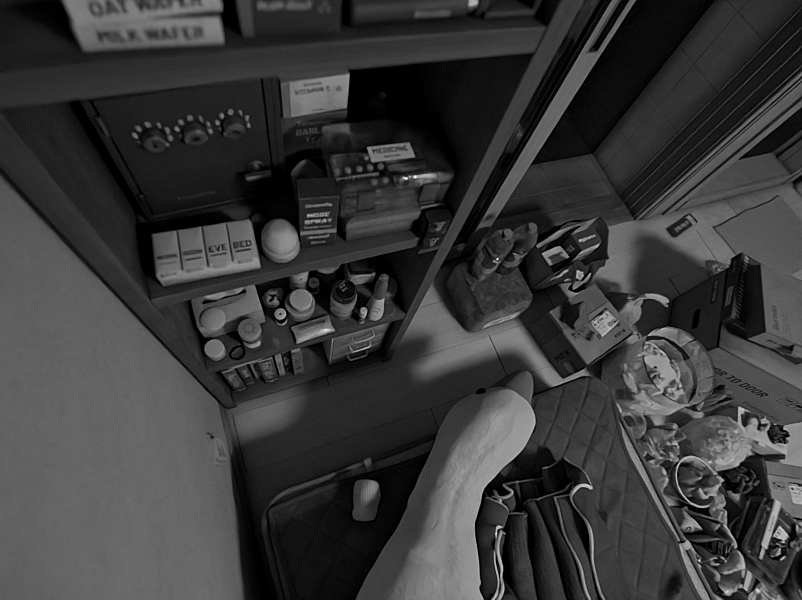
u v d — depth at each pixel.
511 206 1.961
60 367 0.426
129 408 0.584
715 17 1.514
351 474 1.166
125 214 0.647
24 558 0.299
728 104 1.551
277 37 0.377
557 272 1.615
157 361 0.787
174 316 0.812
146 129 0.557
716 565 1.317
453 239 0.847
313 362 1.459
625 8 0.882
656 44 1.607
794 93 1.418
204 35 0.351
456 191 0.734
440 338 1.641
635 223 2.058
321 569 1.046
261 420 1.413
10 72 0.314
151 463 0.610
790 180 2.348
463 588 0.884
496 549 1.012
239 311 1.005
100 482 0.443
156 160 0.606
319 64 0.402
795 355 1.406
